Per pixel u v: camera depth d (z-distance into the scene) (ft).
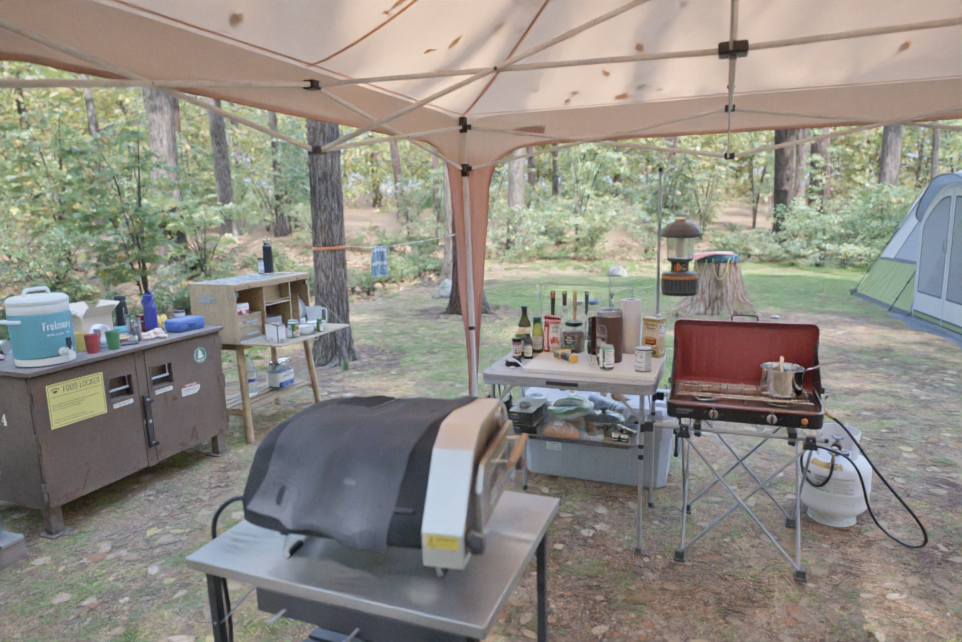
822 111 10.146
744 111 10.531
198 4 5.570
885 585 8.286
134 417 11.392
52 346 9.949
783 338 9.160
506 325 27.910
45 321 9.844
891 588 8.227
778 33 8.728
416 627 4.315
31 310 9.728
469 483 4.357
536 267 54.932
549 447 11.908
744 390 9.204
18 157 42.149
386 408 5.149
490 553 5.025
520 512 5.695
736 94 10.502
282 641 7.534
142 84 5.446
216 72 6.409
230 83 6.415
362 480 4.550
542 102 11.286
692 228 9.478
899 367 19.149
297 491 4.630
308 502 4.547
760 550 9.241
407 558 4.983
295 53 7.238
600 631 7.566
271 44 6.814
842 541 9.402
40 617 8.086
